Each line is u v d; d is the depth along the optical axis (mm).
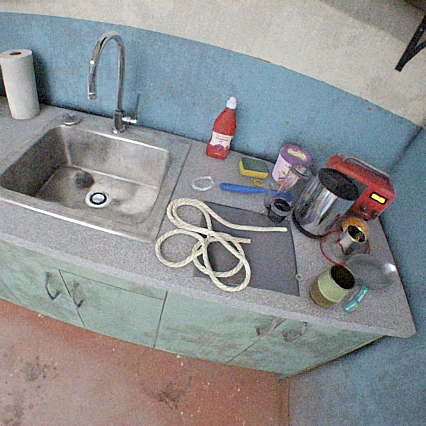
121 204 913
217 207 765
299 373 1173
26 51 737
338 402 839
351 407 766
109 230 623
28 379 1017
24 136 786
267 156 998
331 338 787
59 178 925
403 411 567
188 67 799
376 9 576
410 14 559
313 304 618
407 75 682
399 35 608
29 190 805
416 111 755
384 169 942
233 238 676
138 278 580
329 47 683
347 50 677
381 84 724
